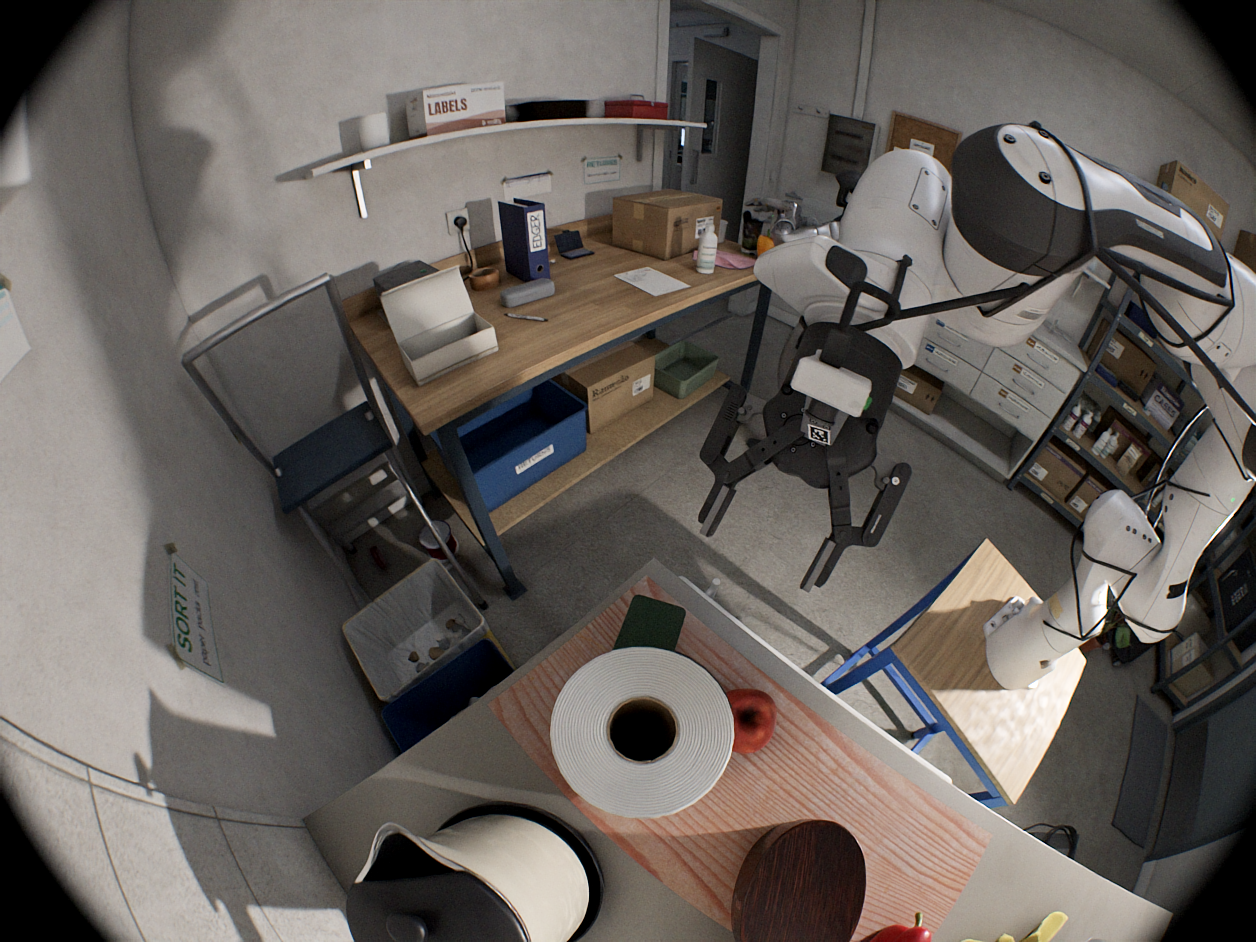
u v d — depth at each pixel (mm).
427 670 770
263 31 324
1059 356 1253
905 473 227
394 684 848
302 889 152
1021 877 163
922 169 205
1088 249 97
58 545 100
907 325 215
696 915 235
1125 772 532
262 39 342
